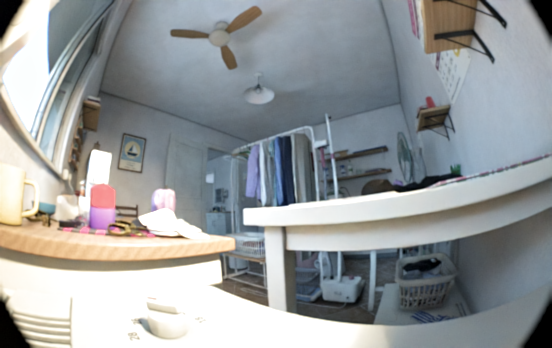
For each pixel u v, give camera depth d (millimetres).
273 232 282
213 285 338
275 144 1683
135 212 2139
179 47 1550
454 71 487
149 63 1649
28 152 208
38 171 307
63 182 768
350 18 1312
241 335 98
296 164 1554
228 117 3241
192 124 3225
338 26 1433
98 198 279
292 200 1542
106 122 1893
